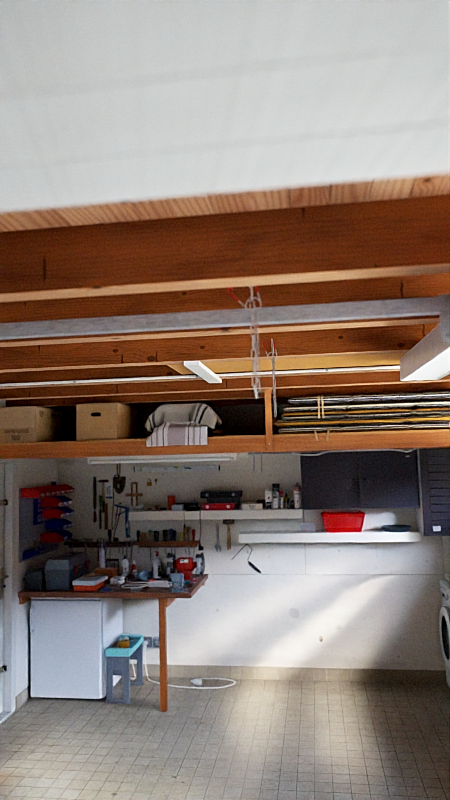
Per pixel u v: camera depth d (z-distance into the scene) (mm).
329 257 1480
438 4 488
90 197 828
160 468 5573
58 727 4441
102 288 1561
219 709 4684
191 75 572
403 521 5252
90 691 4881
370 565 5260
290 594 5335
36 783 3673
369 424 4297
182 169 755
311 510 5370
